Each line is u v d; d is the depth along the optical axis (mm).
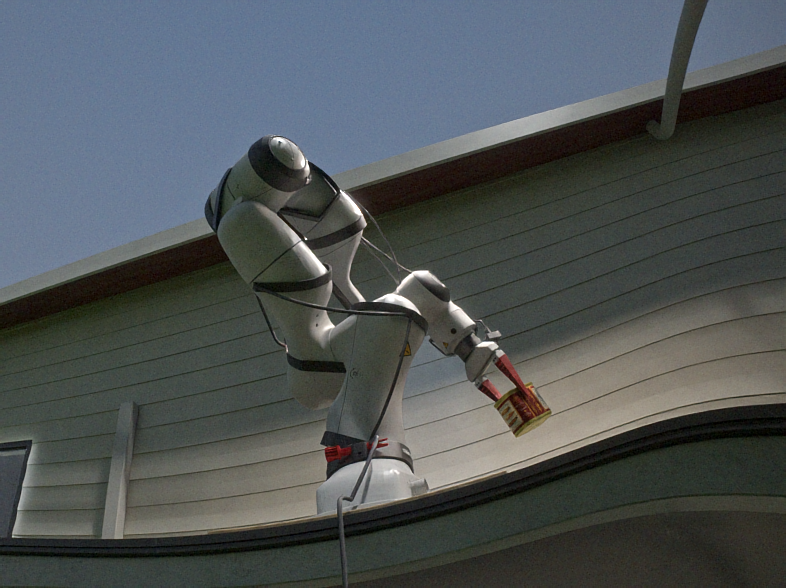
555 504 414
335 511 518
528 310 2226
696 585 750
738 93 2468
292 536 490
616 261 2174
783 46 2328
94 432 2651
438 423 2021
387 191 3002
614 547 626
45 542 566
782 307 1703
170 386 2723
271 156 851
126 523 2163
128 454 2419
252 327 2823
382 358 757
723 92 2470
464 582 688
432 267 2655
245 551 502
